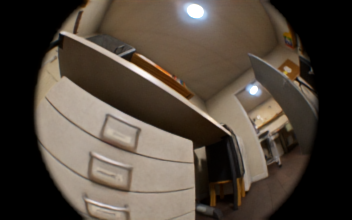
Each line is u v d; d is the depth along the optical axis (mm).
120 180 125
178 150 296
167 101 399
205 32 1206
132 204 99
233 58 1550
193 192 217
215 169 696
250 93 2290
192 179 254
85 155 98
